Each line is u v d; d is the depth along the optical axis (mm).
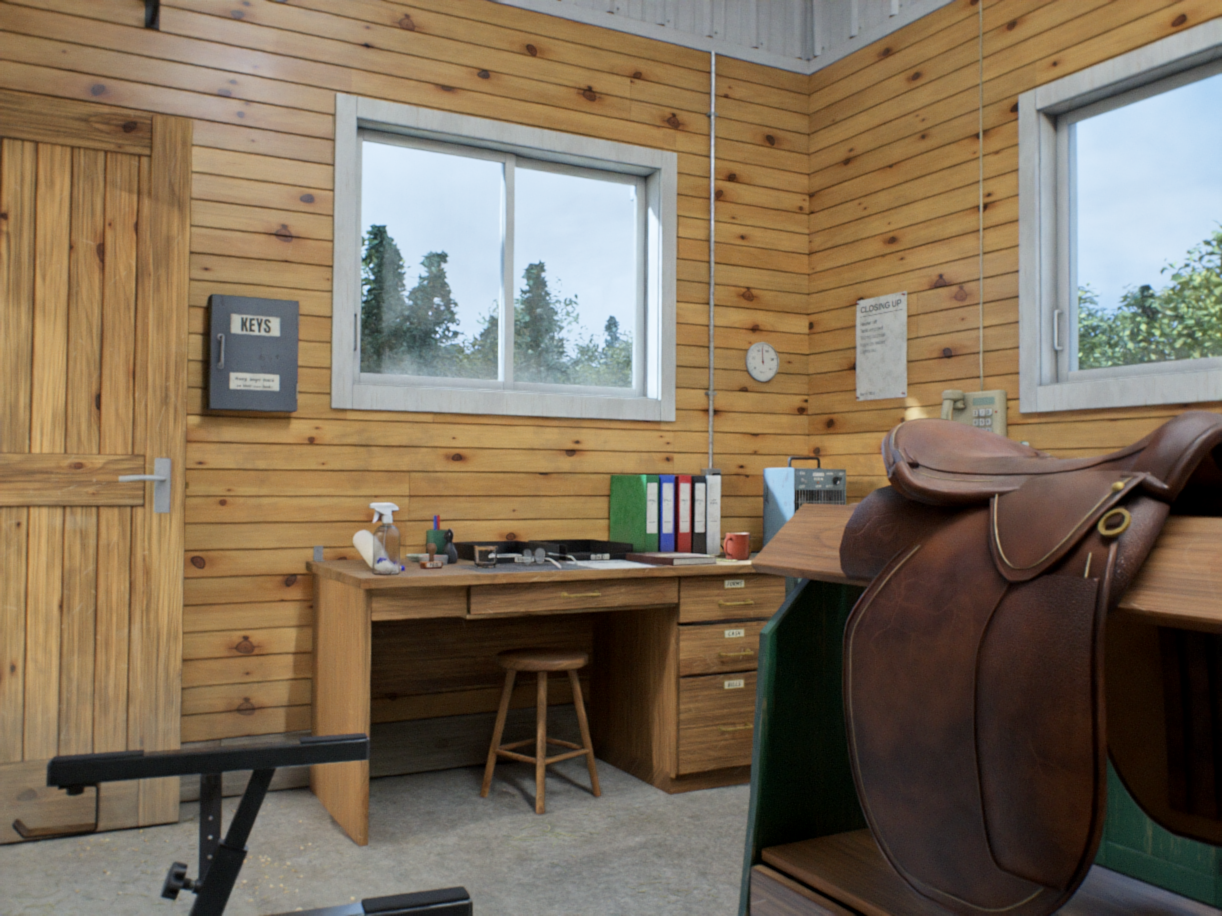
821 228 4507
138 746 3119
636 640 3706
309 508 3560
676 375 4251
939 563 1105
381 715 3660
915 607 1103
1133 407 3210
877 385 4179
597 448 4077
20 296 3010
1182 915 1160
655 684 3588
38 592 3014
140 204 3153
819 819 1407
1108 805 2614
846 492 4334
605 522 4086
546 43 4011
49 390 3037
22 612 2995
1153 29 3178
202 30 3432
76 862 2843
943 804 1039
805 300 4566
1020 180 3574
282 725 3503
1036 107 3523
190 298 3398
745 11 4446
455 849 2966
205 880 1409
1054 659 929
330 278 3609
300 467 3549
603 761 3901
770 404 4466
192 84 3414
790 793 1386
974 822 1005
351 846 2983
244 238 3479
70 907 2547
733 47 4406
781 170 4531
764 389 4454
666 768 3515
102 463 3086
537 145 3964
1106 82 3293
